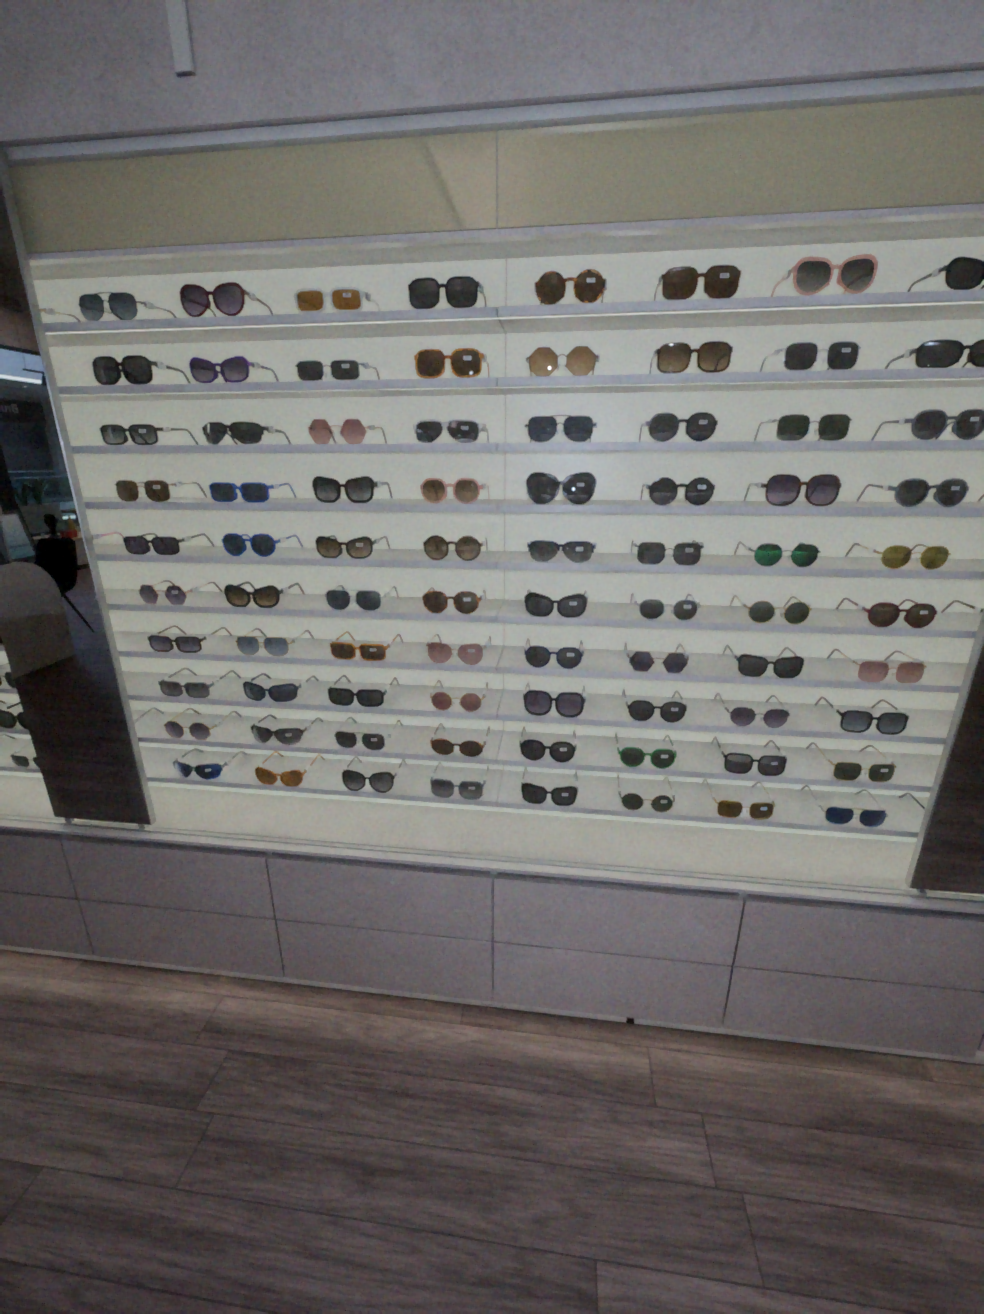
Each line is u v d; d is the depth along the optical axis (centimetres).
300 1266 111.8
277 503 125.6
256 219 107.7
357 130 99.0
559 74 91.9
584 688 139.1
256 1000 166.9
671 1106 139.3
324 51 94.8
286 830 154.7
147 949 166.3
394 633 149.2
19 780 179.2
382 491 137.6
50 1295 108.0
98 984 172.1
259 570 148.3
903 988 136.7
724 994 144.3
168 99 99.9
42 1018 161.6
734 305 102.7
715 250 113.5
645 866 140.7
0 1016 162.2
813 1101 140.3
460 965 152.6
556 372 124.3
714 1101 140.3
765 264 113.2
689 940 140.2
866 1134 133.4
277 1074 146.7
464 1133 133.8
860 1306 106.3
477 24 91.2
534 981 151.0
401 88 95.1
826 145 93.5
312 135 100.1
